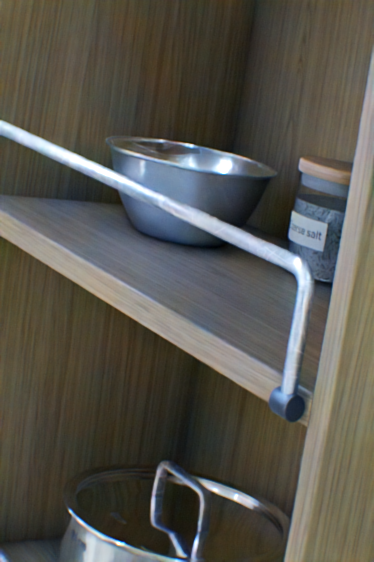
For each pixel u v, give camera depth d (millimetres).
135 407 1583
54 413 1522
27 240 1285
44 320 1488
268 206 1517
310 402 922
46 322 1490
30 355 1488
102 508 1342
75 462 1553
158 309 1087
